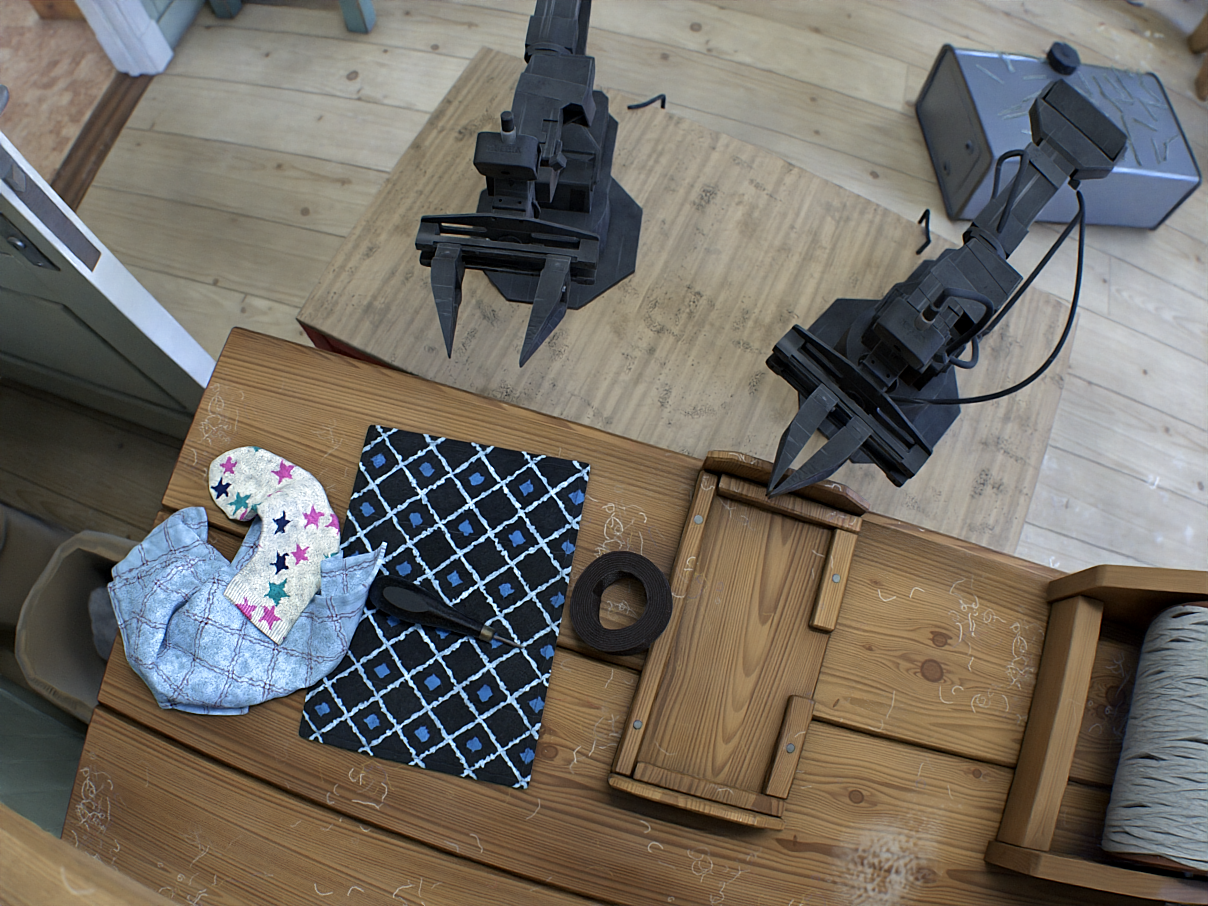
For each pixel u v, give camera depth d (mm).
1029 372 1010
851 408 667
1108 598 677
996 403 1000
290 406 814
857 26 1852
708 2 1870
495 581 764
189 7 1870
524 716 733
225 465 791
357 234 1073
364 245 1069
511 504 780
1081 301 1656
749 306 1036
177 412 1376
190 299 1690
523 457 791
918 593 756
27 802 908
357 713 735
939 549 766
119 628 760
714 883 695
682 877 697
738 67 1814
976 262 696
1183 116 1804
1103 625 741
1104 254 1687
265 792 721
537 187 725
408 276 1055
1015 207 704
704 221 1068
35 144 1829
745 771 713
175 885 696
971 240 698
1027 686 730
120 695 743
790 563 759
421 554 771
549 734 733
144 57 1797
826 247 1057
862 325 940
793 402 1004
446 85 1812
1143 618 698
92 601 1154
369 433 800
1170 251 1691
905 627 749
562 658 750
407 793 721
